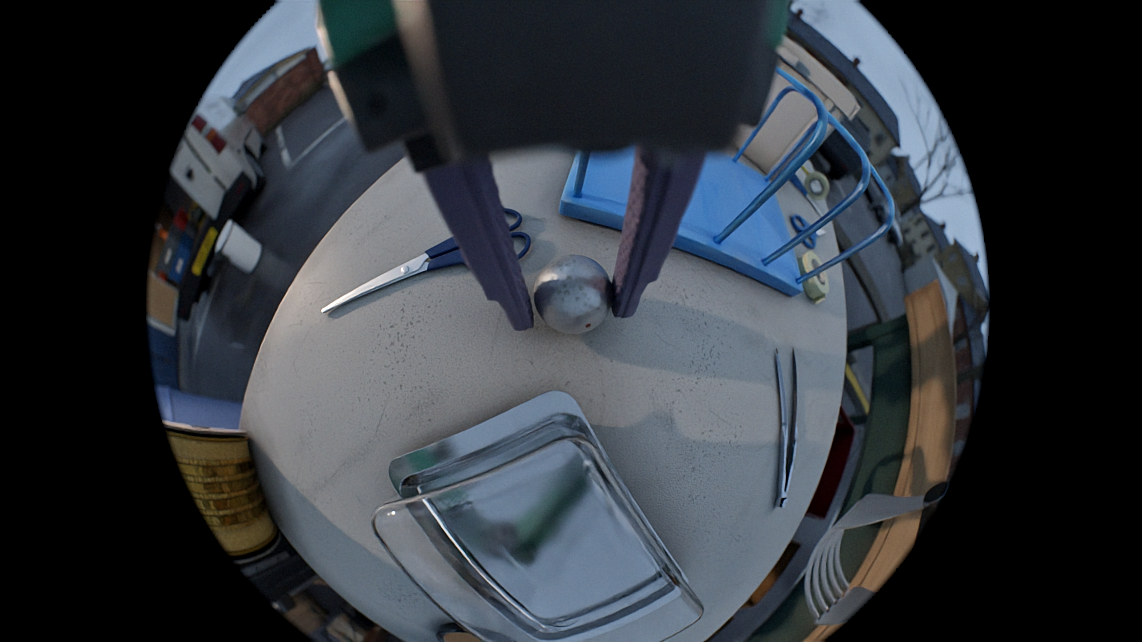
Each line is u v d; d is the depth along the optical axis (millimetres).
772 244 175
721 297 168
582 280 110
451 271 150
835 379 159
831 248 238
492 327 141
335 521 73
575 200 157
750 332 161
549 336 144
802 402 146
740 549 97
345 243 147
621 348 146
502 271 83
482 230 64
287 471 73
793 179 278
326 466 90
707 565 94
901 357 164
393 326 133
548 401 117
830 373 161
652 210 66
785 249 137
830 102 93
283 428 87
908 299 162
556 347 142
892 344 207
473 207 57
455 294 145
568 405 117
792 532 97
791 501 112
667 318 156
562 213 167
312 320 123
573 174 165
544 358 139
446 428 119
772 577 252
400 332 132
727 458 127
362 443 104
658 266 91
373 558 69
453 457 101
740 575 84
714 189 184
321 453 92
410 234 155
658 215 67
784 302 178
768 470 124
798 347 164
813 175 247
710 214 171
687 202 63
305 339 117
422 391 123
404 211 161
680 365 147
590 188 162
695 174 54
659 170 54
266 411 84
